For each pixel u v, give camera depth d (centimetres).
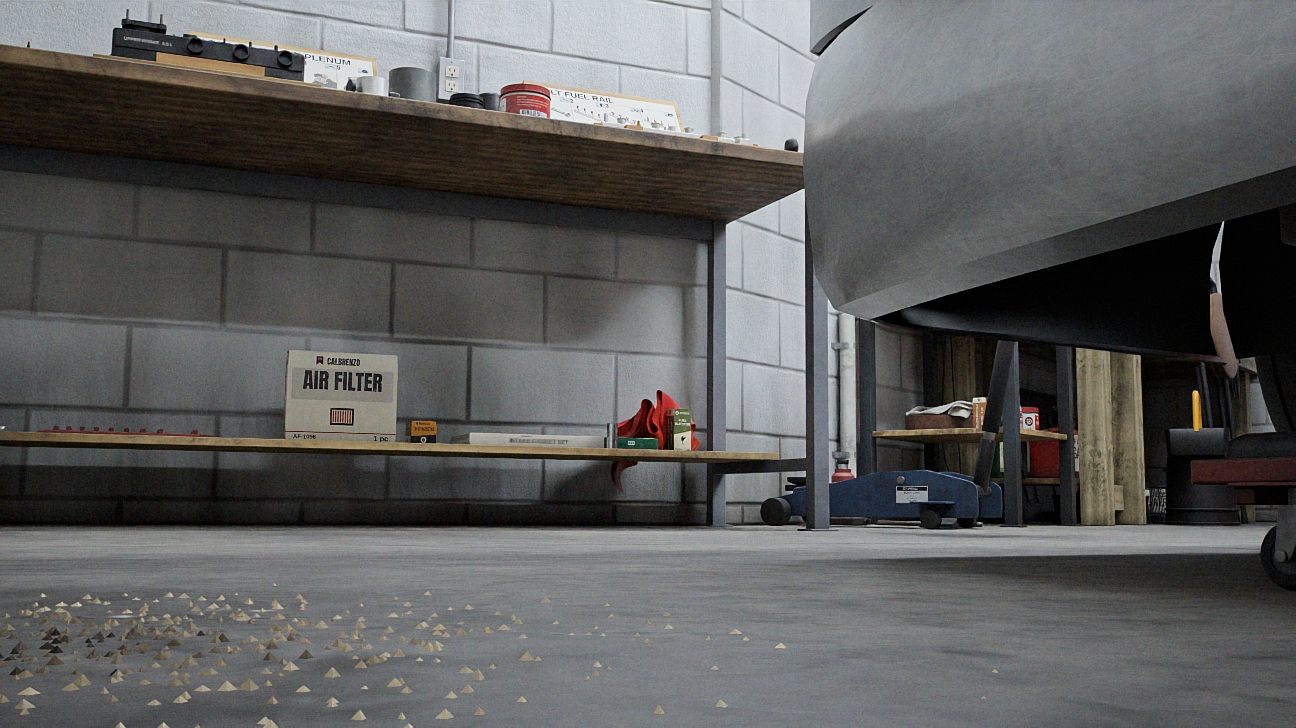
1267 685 40.8
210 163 287.8
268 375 297.7
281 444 259.7
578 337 329.8
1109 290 175.0
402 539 190.5
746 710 34.9
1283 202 85.4
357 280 308.4
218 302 294.9
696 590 83.4
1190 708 35.9
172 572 98.4
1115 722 33.5
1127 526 403.9
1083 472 413.4
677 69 349.7
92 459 280.8
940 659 46.9
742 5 363.7
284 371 299.3
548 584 88.2
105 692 36.8
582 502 325.8
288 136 265.9
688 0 353.2
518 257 325.5
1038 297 168.3
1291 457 91.5
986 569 115.3
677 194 312.5
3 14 282.9
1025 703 36.6
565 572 103.7
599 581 92.1
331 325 304.7
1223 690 39.6
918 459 438.4
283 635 53.1
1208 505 453.4
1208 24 84.1
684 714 34.1
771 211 369.0
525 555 136.6
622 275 336.6
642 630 56.7
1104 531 312.0
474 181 301.8
